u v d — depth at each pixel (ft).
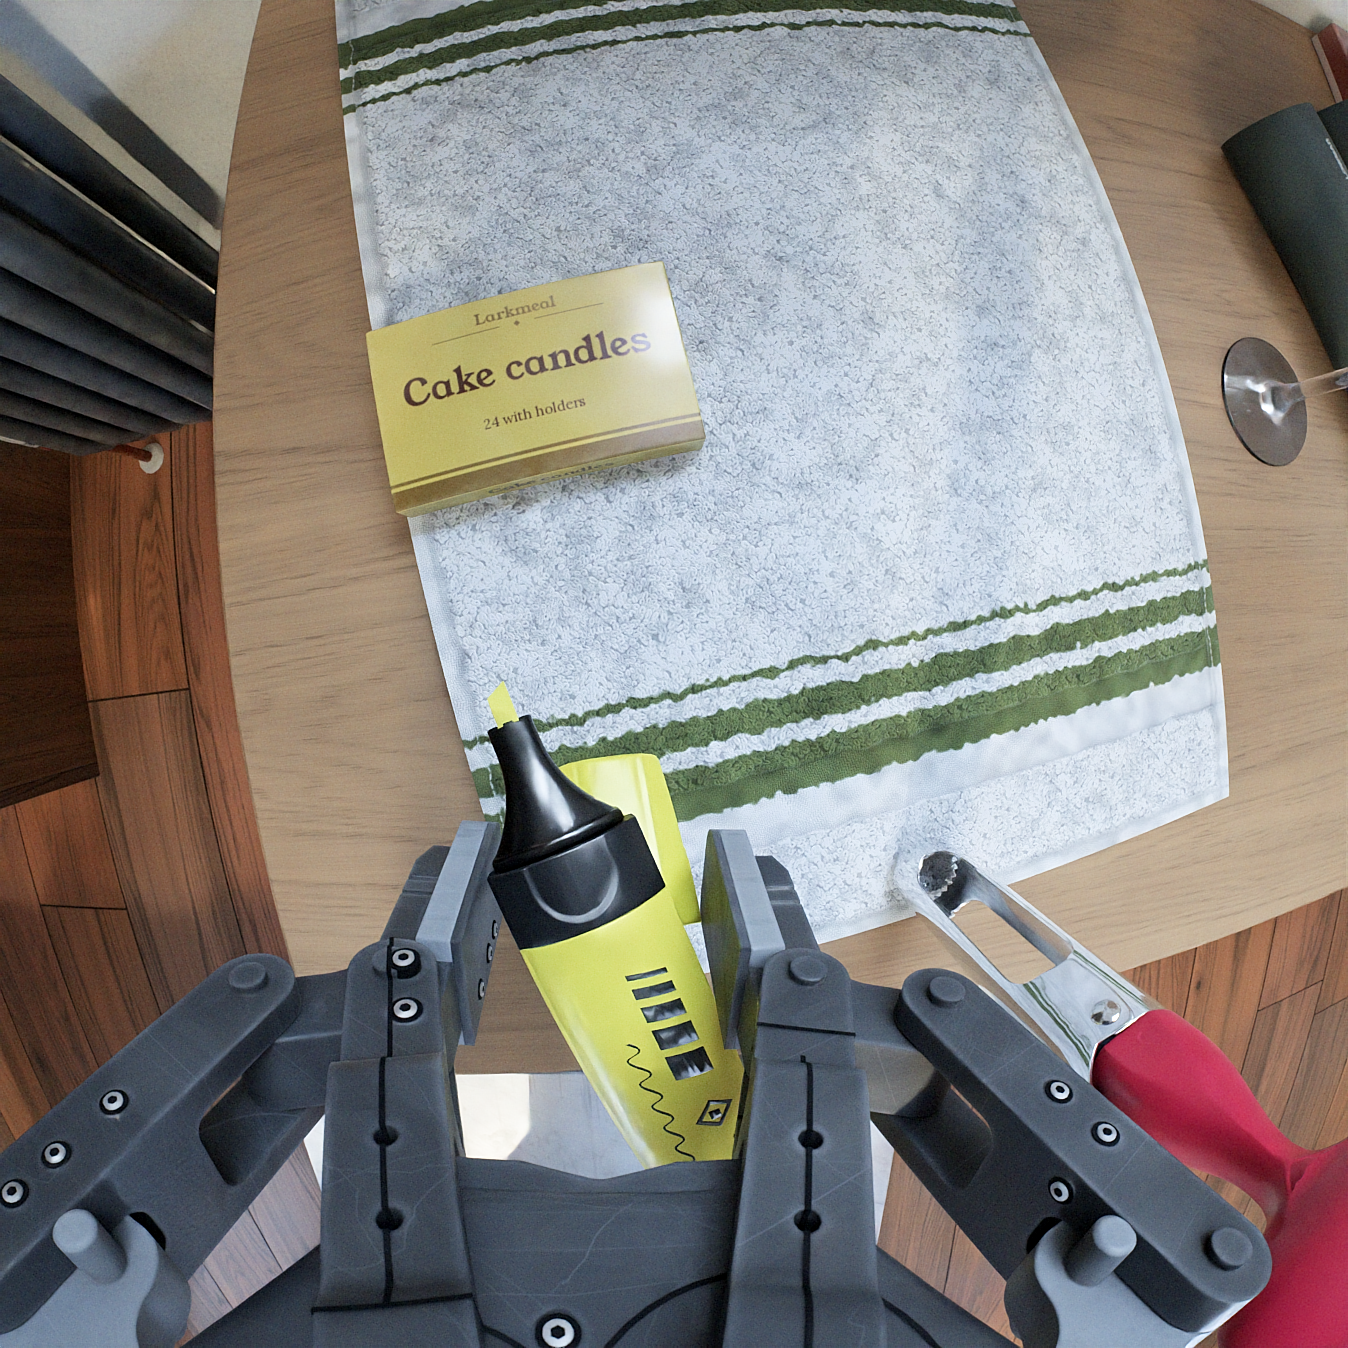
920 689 0.707
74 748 2.175
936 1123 0.266
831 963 0.289
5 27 0.472
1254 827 0.772
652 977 0.341
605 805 0.363
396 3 0.581
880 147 0.642
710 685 0.694
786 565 0.686
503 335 0.600
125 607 2.259
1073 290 0.671
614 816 0.359
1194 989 2.731
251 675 0.676
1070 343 0.678
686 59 0.617
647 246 0.643
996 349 0.674
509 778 0.352
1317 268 0.610
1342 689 0.763
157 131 0.900
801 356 0.664
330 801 0.695
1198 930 0.782
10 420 1.248
